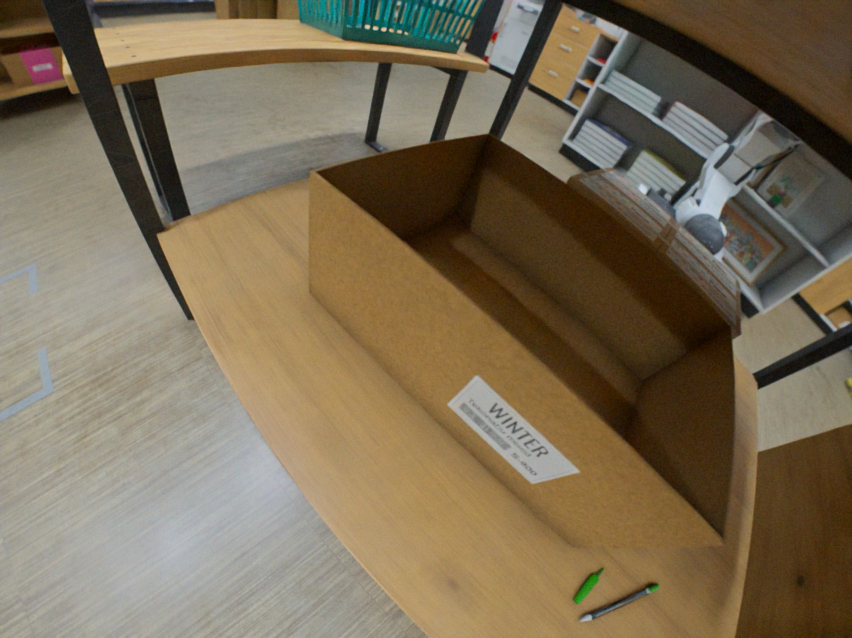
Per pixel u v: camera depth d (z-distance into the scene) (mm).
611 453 191
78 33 173
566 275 475
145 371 497
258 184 873
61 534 312
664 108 1345
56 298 506
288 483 471
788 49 214
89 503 351
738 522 355
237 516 419
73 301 517
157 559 345
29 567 271
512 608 248
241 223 443
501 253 542
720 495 182
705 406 275
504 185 465
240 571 375
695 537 168
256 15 1809
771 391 1026
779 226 1211
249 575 375
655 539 198
